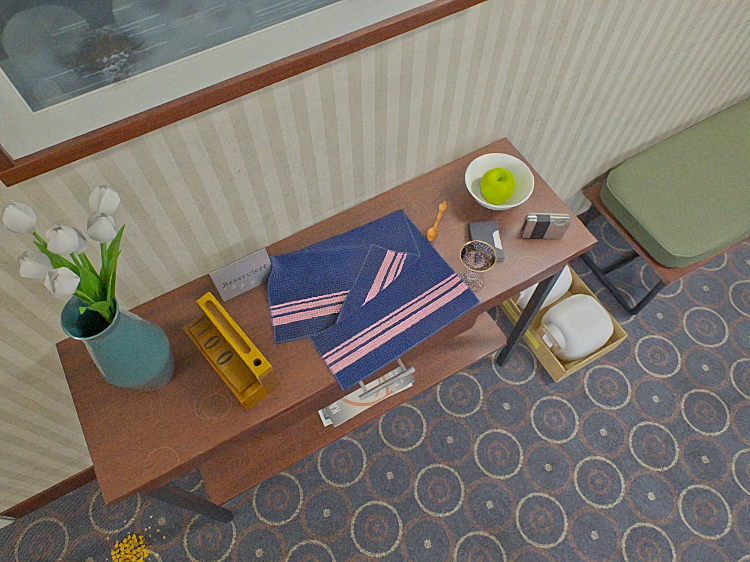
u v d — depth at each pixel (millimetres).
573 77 1311
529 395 1874
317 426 1651
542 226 1174
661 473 1754
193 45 745
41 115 716
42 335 1082
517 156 1330
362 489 1738
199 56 762
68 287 662
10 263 900
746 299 2035
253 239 1181
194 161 925
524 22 1066
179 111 800
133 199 923
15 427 1296
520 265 1190
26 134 726
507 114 1294
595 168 1820
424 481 1747
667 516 1695
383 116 1077
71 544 1670
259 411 1047
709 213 1677
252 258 1120
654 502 1714
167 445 1019
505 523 1689
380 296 1155
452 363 1739
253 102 889
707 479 1745
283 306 1145
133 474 996
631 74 1441
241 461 1605
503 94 1222
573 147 1612
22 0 602
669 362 1925
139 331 932
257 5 746
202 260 1150
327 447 1798
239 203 1066
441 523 1690
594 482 1743
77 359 1098
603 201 1791
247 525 1691
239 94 830
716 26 1467
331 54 858
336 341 1109
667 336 1970
